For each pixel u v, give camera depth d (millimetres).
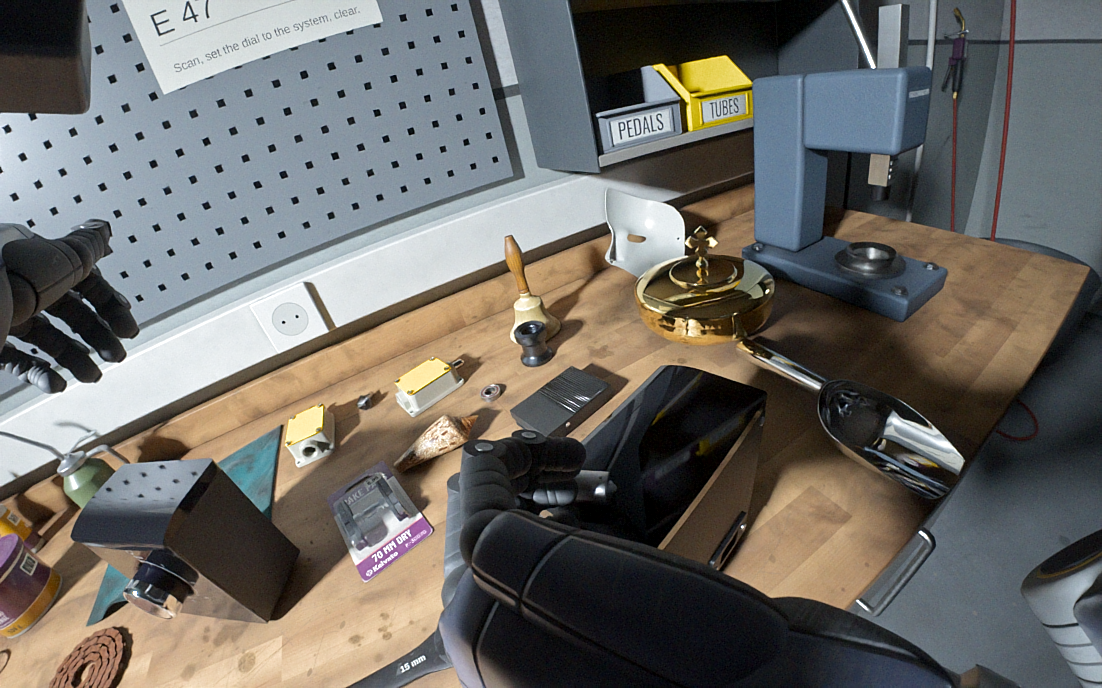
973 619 726
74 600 347
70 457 425
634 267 699
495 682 75
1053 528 798
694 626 58
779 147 528
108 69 352
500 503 95
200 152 439
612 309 640
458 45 518
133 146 399
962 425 304
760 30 703
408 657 259
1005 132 745
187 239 472
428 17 486
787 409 385
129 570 269
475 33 520
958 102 1204
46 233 384
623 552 72
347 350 632
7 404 432
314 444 480
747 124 563
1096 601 121
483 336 663
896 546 245
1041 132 1224
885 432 317
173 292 488
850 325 466
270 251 528
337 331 633
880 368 393
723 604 60
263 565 312
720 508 215
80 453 438
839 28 608
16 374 150
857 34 427
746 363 459
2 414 432
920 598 816
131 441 526
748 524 298
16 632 304
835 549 260
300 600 322
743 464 222
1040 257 472
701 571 67
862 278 487
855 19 420
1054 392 1127
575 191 652
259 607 295
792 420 372
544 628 71
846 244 578
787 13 679
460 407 517
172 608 251
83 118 359
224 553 276
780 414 382
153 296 477
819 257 562
